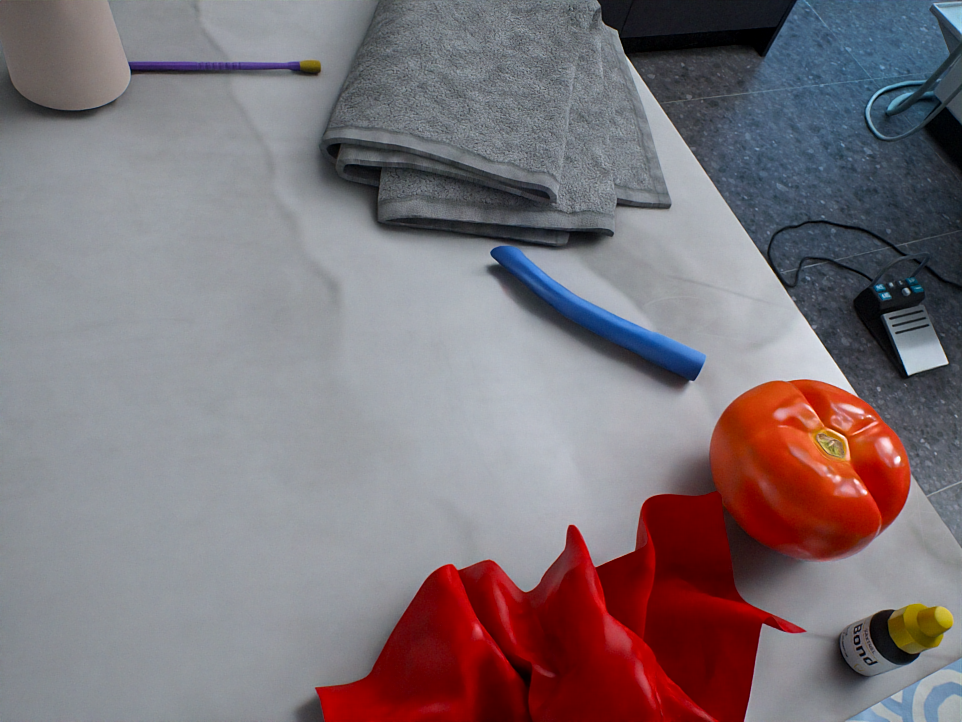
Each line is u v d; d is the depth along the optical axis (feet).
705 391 1.370
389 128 1.389
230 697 0.952
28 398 1.087
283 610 1.019
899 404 5.735
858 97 7.764
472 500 1.161
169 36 1.521
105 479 1.053
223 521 1.061
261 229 1.331
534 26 1.618
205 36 1.545
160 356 1.166
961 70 7.199
